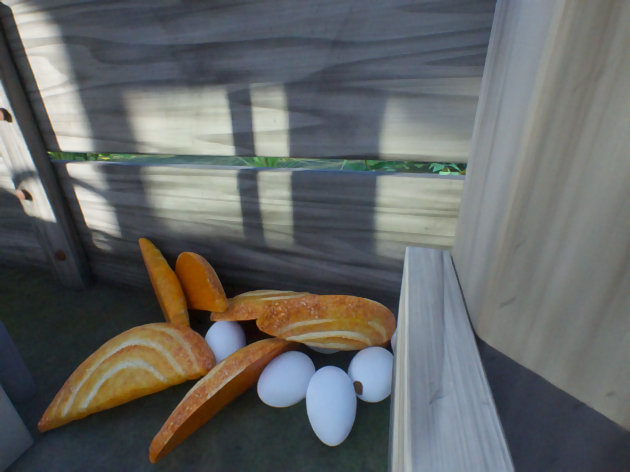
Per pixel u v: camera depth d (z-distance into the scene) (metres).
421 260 0.098
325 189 0.276
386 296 0.300
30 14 0.303
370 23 0.217
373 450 0.222
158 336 0.266
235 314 0.285
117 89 0.305
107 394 0.237
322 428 0.214
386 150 0.247
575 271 0.055
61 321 0.368
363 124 0.245
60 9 0.291
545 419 0.069
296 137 0.266
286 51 0.241
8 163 0.370
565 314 0.058
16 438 0.220
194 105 0.285
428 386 0.054
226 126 0.283
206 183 0.315
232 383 0.225
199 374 0.251
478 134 0.080
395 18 0.211
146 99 0.299
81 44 0.298
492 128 0.068
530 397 0.068
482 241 0.068
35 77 0.332
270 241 0.318
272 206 0.301
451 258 0.099
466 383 0.055
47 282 0.454
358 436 0.232
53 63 0.318
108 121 0.324
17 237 0.465
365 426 0.238
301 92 0.250
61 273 0.428
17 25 0.313
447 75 0.214
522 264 0.057
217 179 0.309
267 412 0.251
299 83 0.248
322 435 0.214
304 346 0.321
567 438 0.069
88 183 0.371
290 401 0.240
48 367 0.302
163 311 0.355
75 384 0.246
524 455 0.074
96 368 0.249
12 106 0.333
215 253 0.349
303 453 0.221
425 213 0.256
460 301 0.077
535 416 0.069
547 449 0.072
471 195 0.082
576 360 0.061
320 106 0.250
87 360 0.264
